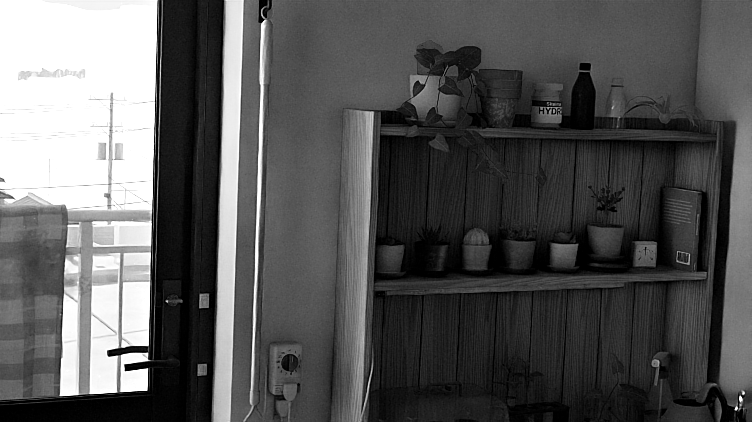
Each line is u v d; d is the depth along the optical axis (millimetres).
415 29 2883
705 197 3091
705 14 3183
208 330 2891
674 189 3131
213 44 2823
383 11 2846
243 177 2753
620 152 3120
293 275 2826
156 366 2817
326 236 2848
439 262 2836
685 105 3045
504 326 3038
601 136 2919
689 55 3200
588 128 3067
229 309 2801
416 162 2895
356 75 2836
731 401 3106
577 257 3102
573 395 3141
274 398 2832
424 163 2904
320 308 2861
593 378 3160
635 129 3131
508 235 2954
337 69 2815
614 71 3114
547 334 3090
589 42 3075
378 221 2872
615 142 3111
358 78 2838
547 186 3045
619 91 3126
